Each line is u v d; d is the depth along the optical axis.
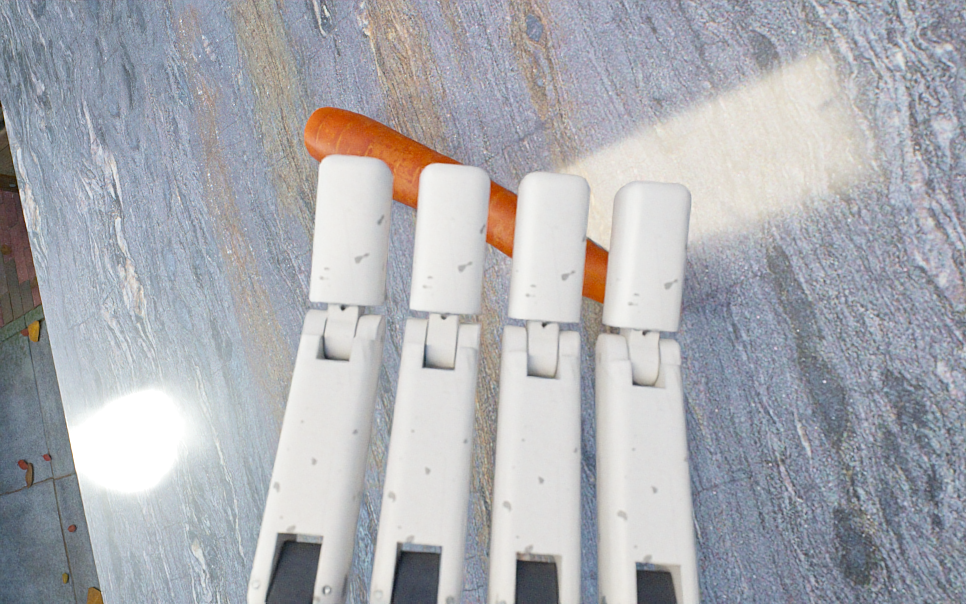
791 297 0.170
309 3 0.256
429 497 0.090
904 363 0.157
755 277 0.174
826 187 0.166
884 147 0.159
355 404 0.096
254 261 0.274
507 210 0.191
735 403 0.177
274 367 0.269
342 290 0.101
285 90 0.264
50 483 1.676
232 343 0.282
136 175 0.316
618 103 0.193
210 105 0.287
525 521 0.089
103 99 0.330
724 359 0.179
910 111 0.156
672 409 0.097
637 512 0.090
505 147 0.213
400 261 0.235
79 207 0.342
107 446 0.331
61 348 0.353
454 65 0.222
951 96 0.152
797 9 0.168
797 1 0.168
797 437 0.170
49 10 0.355
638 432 0.096
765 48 0.172
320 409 0.095
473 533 0.220
